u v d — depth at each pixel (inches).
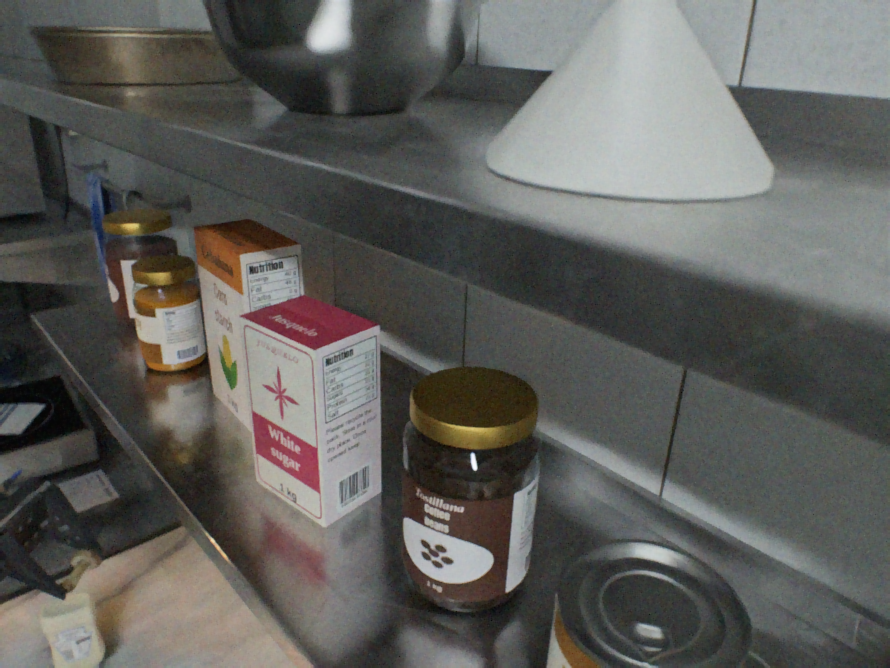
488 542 18.14
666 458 22.56
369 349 21.88
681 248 7.15
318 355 20.16
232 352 27.49
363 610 19.44
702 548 21.62
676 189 9.23
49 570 47.51
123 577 47.23
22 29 72.44
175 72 26.89
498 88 23.21
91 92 23.15
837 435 18.01
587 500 24.49
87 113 20.49
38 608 44.29
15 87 27.24
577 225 7.90
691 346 6.89
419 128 15.94
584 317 7.86
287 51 15.91
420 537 18.73
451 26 16.82
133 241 37.30
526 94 22.37
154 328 31.34
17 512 29.30
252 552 21.47
